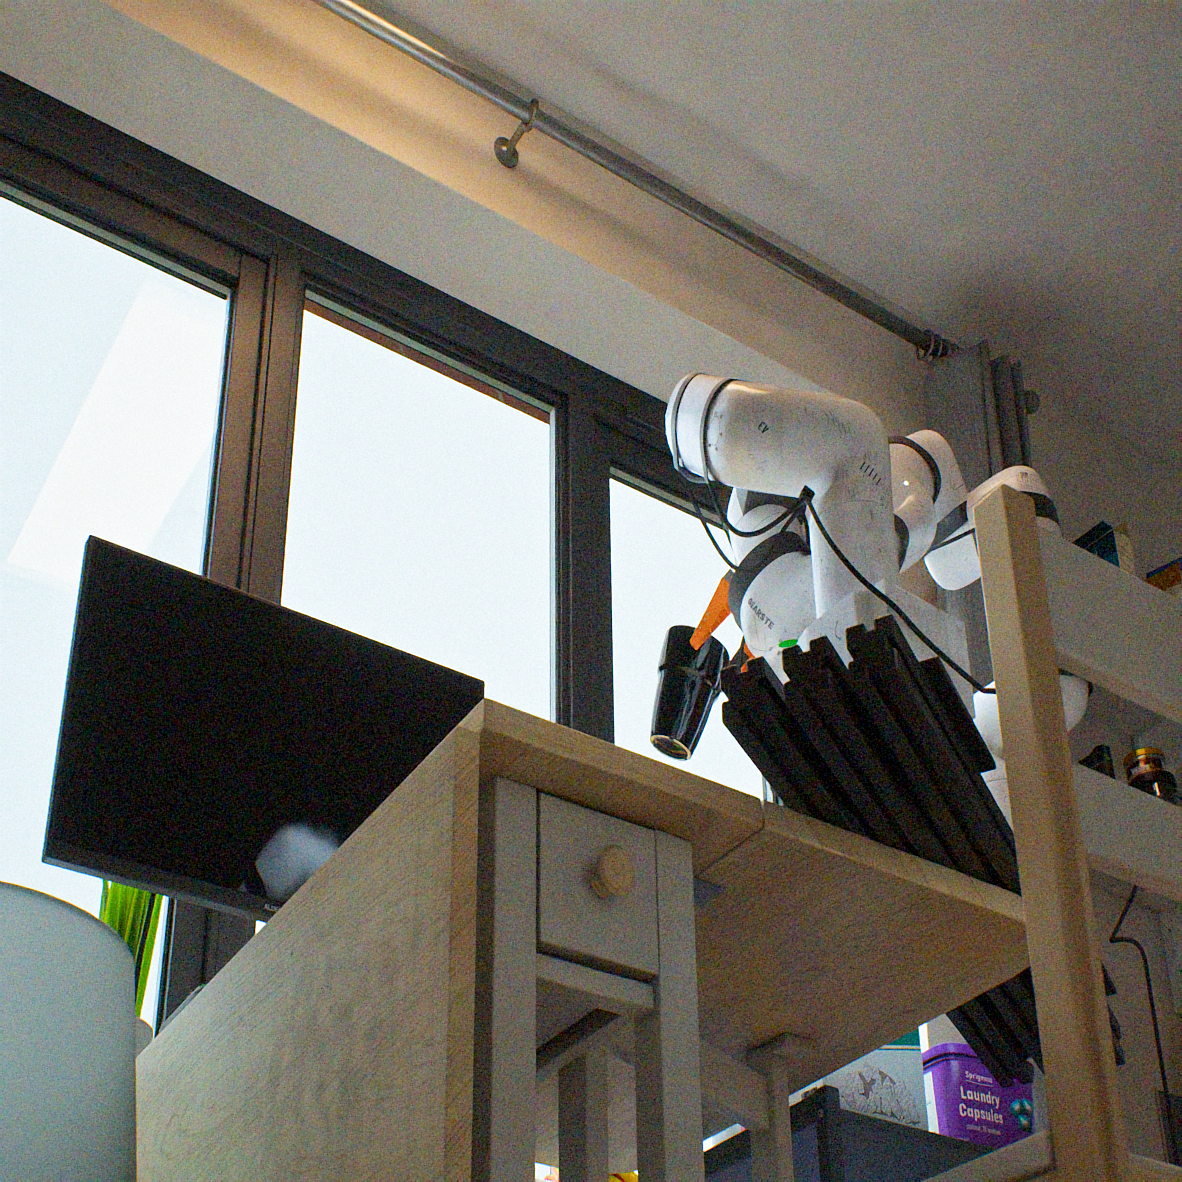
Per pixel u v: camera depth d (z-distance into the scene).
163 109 2.681
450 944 1.165
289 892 1.861
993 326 3.536
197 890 1.798
